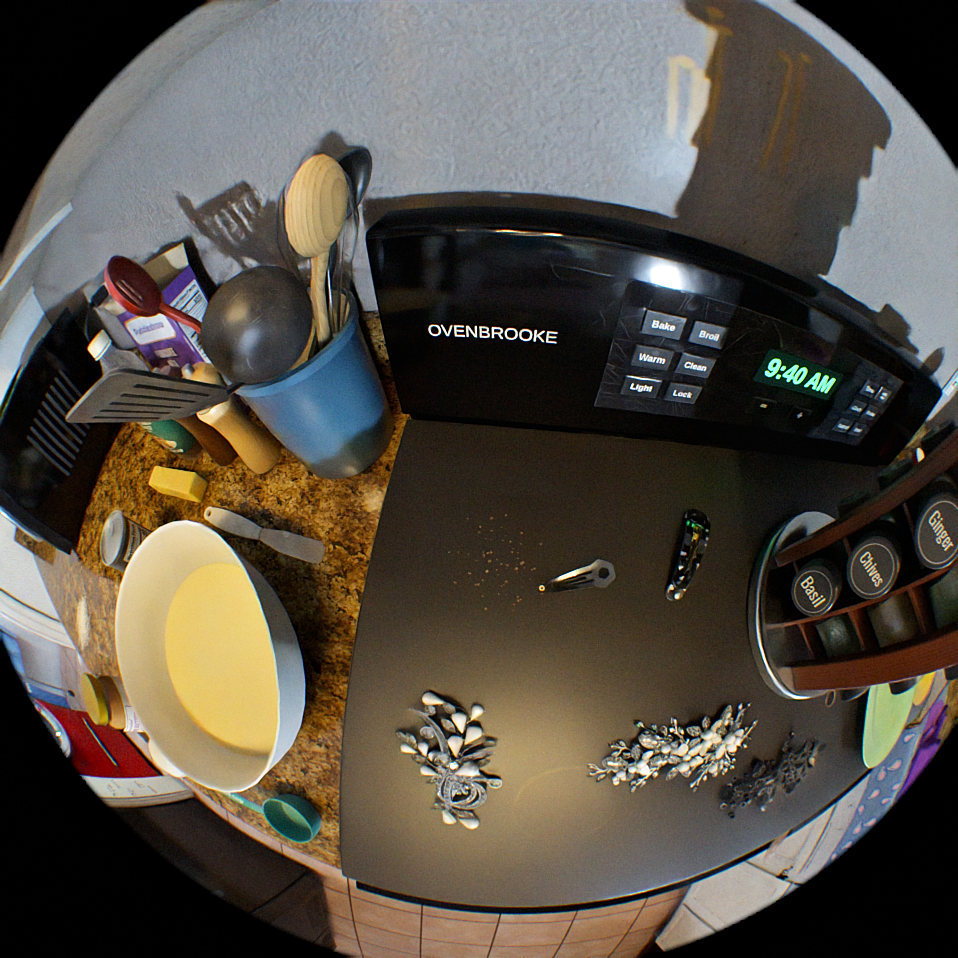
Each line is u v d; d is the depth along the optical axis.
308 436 0.257
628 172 0.185
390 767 0.153
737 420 0.271
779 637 0.175
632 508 0.268
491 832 0.123
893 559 0.084
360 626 0.214
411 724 0.176
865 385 0.197
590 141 0.169
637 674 0.195
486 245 0.186
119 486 0.308
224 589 0.222
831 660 0.119
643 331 0.218
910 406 0.191
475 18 0.081
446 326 0.237
